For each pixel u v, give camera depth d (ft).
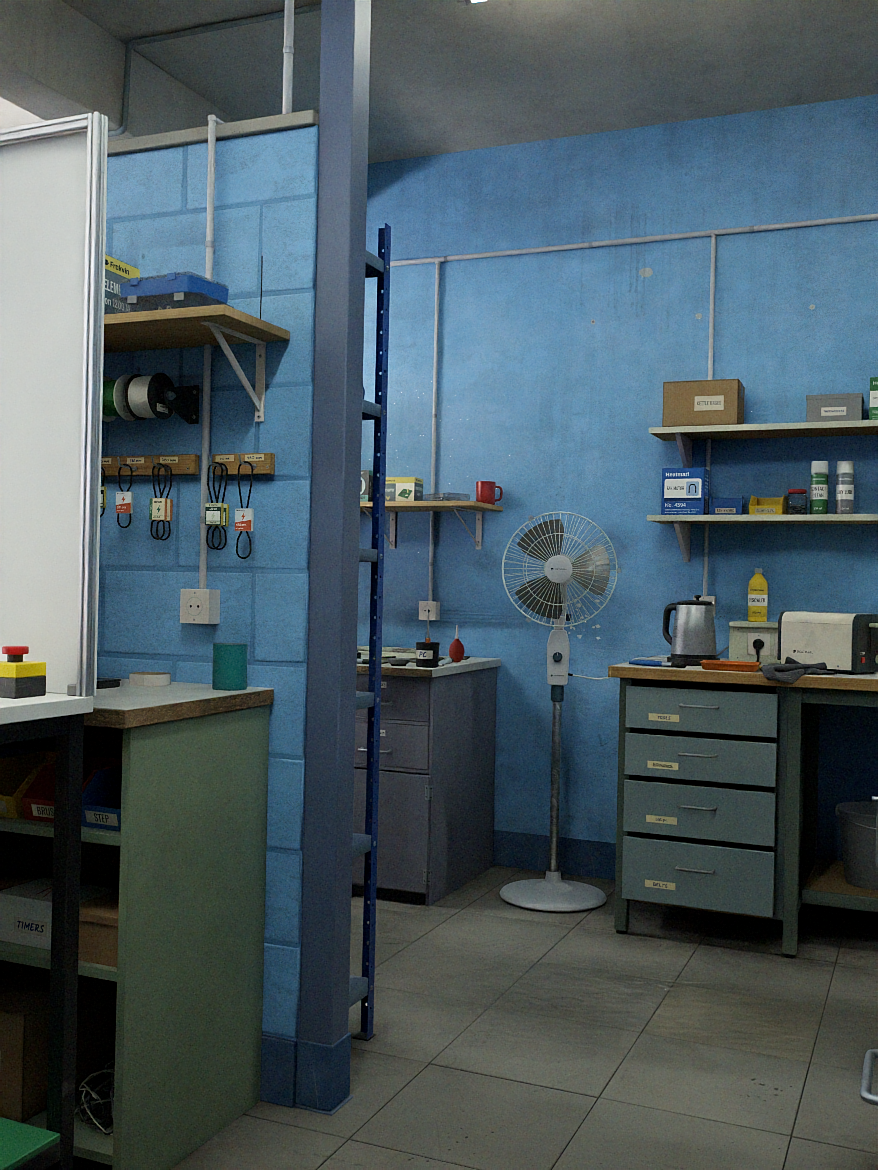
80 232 6.202
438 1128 7.784
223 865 7.636
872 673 11.908
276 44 12.399
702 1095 8.381
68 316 6.233
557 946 11.746
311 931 8.035
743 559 13.864
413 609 15.551
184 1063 7.284
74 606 6.204
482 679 14.494
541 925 12.458
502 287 15.082
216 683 7.888
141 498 8.582
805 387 13.599
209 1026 7.529
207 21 11.927
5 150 6.422
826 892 11.871
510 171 15.049
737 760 11.670
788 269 13.683
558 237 14.789
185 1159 7.300
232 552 8.271
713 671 11.732
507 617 15.028
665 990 10.542
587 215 14.642
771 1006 10.204
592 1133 7.762
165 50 12.604
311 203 8.038
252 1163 7.265
